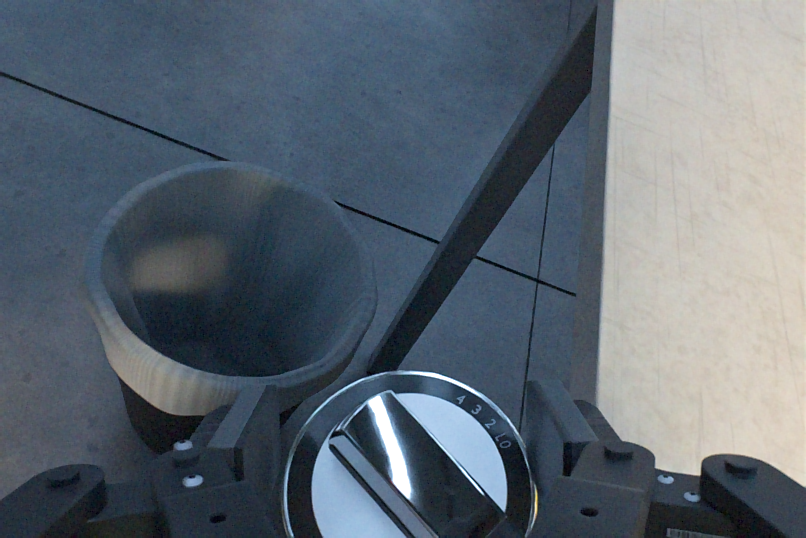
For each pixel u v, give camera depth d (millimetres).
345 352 757
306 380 726
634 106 402
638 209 349
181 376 682
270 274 979
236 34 1517
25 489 112
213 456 122
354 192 1364
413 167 1457
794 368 319
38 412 948
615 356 289
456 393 175
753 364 312
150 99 1332
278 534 958
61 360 998
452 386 177
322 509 158
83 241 1116
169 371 681
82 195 1164
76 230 1123
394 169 1436
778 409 301
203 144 1311
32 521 102
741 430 288
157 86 1357
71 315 1040
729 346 314
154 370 681
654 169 373
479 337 1260
